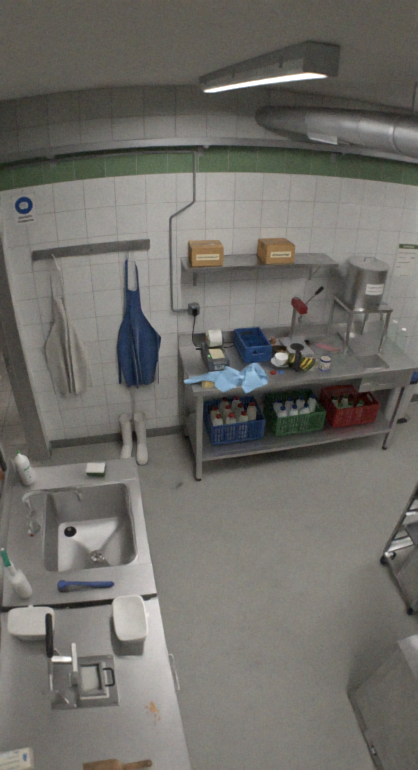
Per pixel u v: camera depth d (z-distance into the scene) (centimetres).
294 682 215.6
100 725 125.9
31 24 59.9
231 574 278.7
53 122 227.2
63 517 233.5
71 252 279.8
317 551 292.2
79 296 301.3
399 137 123.8
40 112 221.2
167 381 359.3
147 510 322.7
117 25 65.9
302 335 354.1
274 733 190.5
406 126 118.9
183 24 67.3
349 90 184.3
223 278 315.8
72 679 136.8
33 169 242.1
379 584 267.0
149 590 175.2
